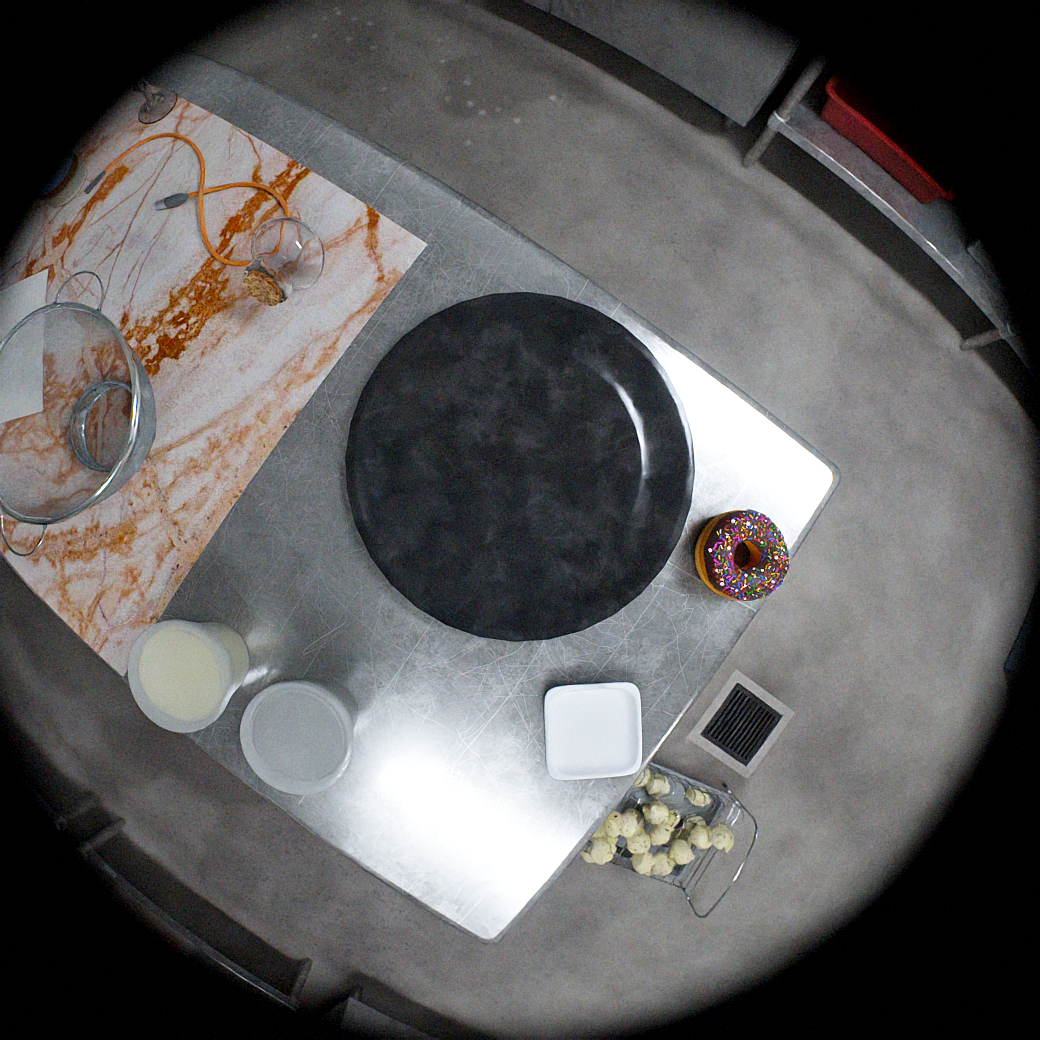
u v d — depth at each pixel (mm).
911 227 1228
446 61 1498
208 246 558
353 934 1394
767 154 1487
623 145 1486
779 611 1433
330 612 550
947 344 1465
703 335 1463
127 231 566
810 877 1400
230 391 558
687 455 540
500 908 537
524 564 549
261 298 513
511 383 556
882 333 1465
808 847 1405
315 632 549
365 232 565
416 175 568
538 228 1475
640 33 1238
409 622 549
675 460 546
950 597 1434
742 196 1481
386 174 568
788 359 1461
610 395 556
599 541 550
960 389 1460
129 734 1417
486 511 551
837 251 1475
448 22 1505
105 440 556
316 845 1406
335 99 1493
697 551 534
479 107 1491
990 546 1440
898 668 1426
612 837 1278
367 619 549
